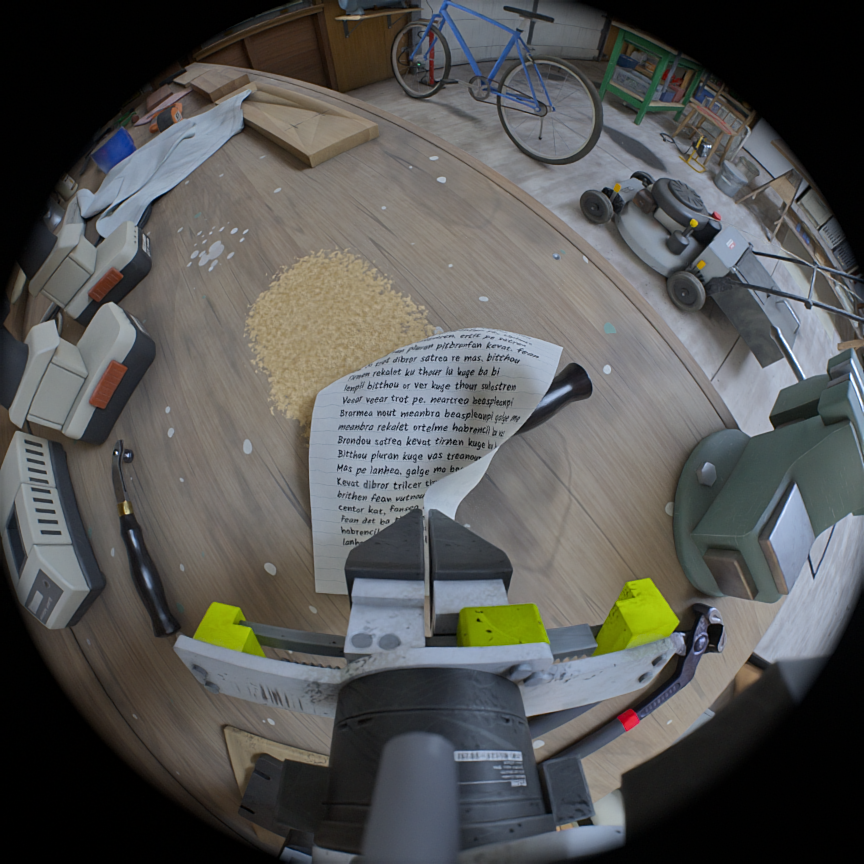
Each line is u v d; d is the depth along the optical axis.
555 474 0.219
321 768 0.050
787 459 0.142
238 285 0.249
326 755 0.174
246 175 0.283
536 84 1.734
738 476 0.186
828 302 1.397
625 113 1.700
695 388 0.233
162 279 0.254
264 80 0.367
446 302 0.243
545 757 0.174
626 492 0.217
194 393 0.229
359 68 1.500
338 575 0.203
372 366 0.208
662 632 0.082
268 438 0.223
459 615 0.088
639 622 0.084
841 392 0.100
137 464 0.217
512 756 0.050
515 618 0.085
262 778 0.148
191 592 0.199
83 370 0.172
